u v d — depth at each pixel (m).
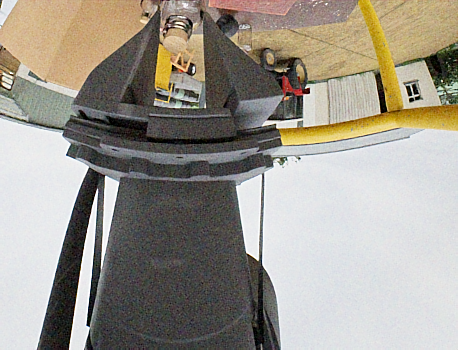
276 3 0.282
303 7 0.322
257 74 0.062
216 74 0.079
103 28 0.252
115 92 0.052
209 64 0.096
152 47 0.096
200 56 5.249
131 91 0.059
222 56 0.074
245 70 0.065
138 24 0.365
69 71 0.178
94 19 0.232
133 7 0.343
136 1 0.354
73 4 0.208
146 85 0.082
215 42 0.086
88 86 0.052
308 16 0.344
